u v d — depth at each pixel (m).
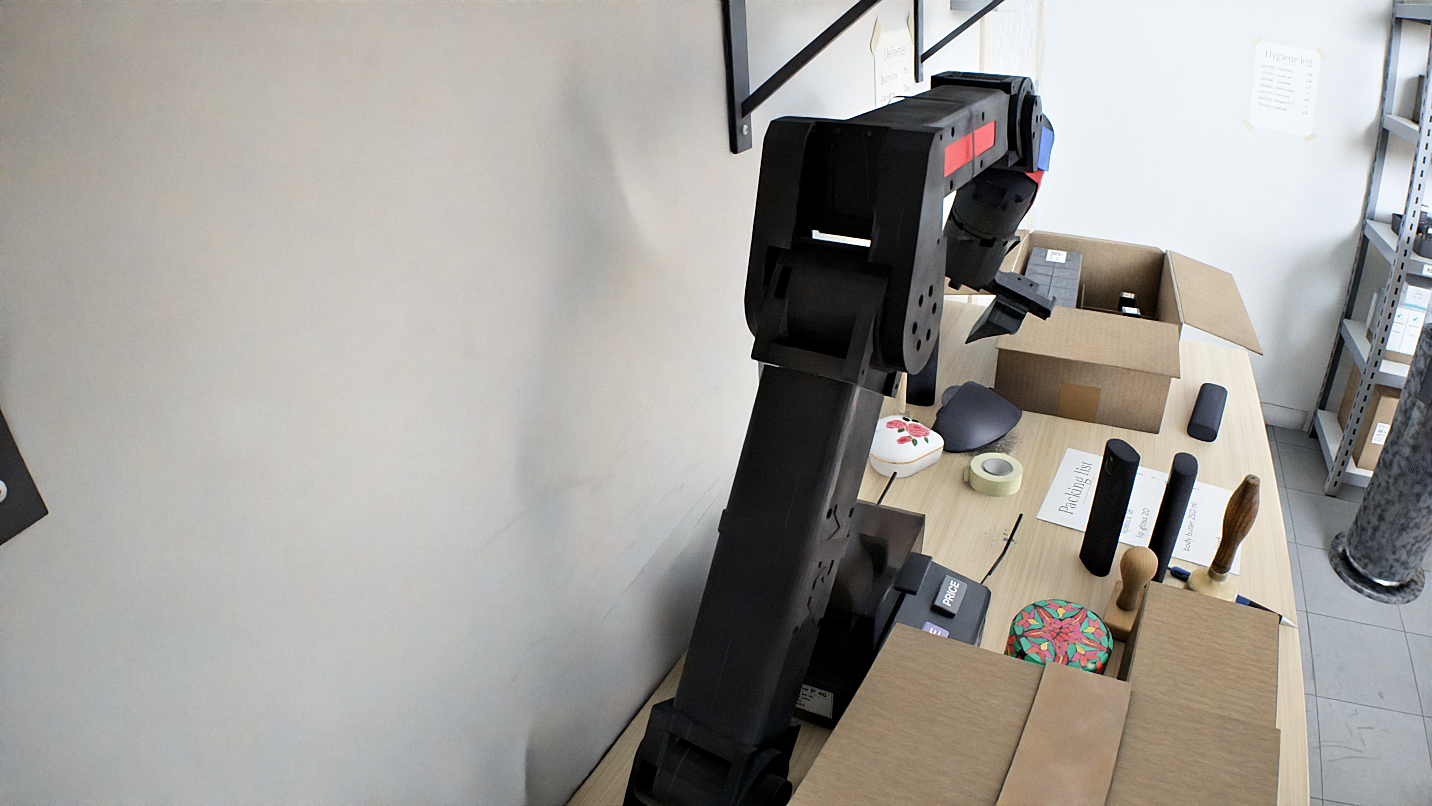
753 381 0.655
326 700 0.311
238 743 0.270
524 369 0.397
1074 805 0.308
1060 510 0.751
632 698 0.570
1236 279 2.275
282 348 0.268
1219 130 2.094
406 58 0.288
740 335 0.616
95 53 0.178
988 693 0.374
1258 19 1.871
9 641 0.182
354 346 0.299
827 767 0.345
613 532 0.504
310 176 0.263
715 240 0.551
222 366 0.246
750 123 0.548
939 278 0.380
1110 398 0.869
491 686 0.417
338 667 0.316
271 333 0.263
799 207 0.405
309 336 0.278
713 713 0.381
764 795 0.375
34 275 0.179
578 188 0.406
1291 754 0.462
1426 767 1.167
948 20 1.047
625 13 0.406
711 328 0.571
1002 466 0.806
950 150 0.407
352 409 0.304
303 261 0.269
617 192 0.437
